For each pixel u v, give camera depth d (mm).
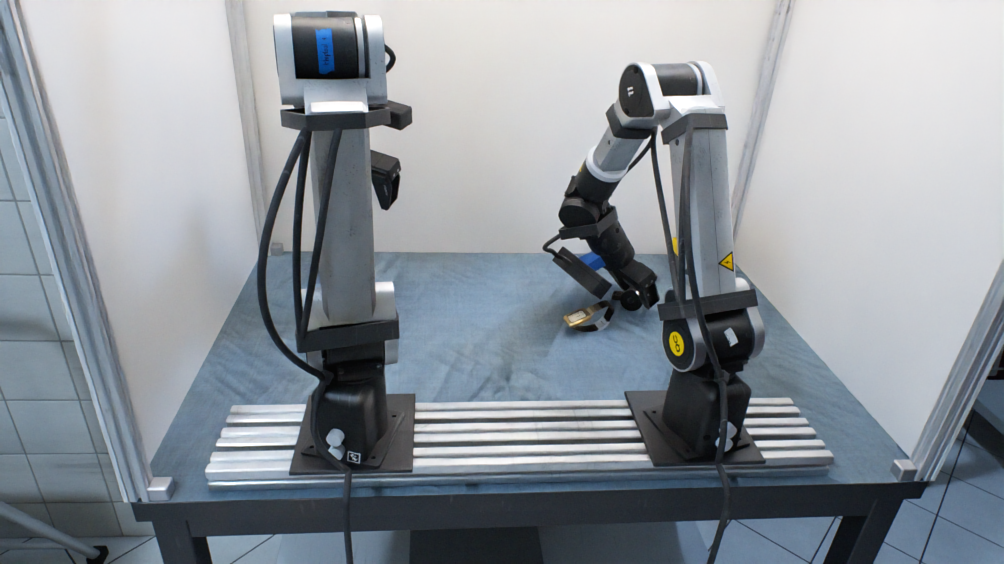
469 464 711
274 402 832
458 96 1100
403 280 1133
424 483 717
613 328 1027
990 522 1755
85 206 592
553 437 755
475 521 749
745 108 1150
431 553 1105
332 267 616
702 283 692
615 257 1004
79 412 1400
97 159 613
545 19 1053
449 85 1090
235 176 1042
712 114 681
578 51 1081
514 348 965
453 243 1230
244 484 697
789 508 781
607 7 1052
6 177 1150
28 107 487
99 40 616
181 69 817
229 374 878
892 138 828
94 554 1486
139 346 702
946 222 741
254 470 689
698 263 691
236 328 977
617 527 1392
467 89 1096
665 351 730
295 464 690
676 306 682
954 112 730
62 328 1300
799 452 752
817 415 861
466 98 1103
